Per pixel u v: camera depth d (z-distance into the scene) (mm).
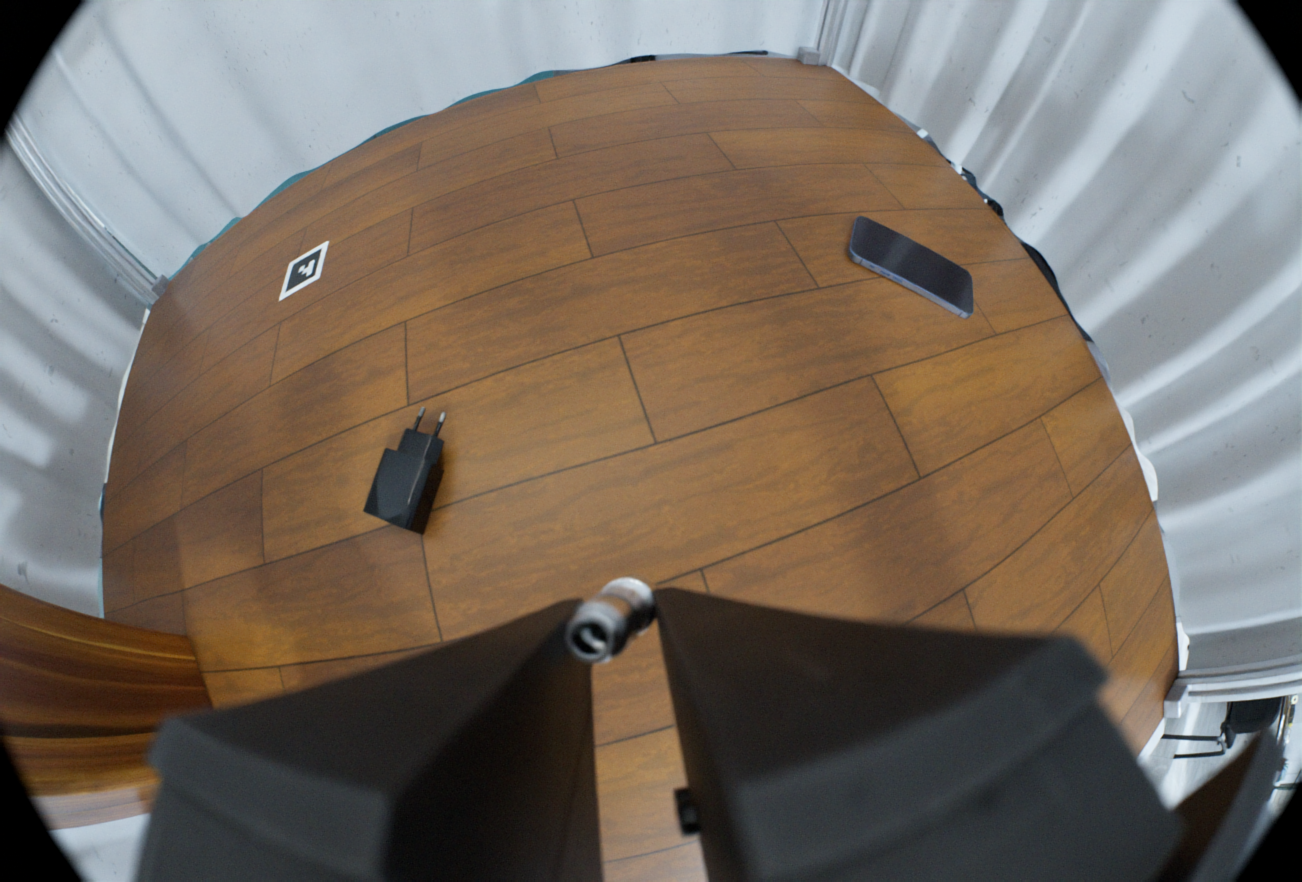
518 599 231
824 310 303
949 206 366
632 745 202
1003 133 316
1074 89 184
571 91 438
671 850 176
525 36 405
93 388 224
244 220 397
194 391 286
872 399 277
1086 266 282
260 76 236
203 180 308
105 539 212
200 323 323
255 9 142
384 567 235
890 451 263
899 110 442
